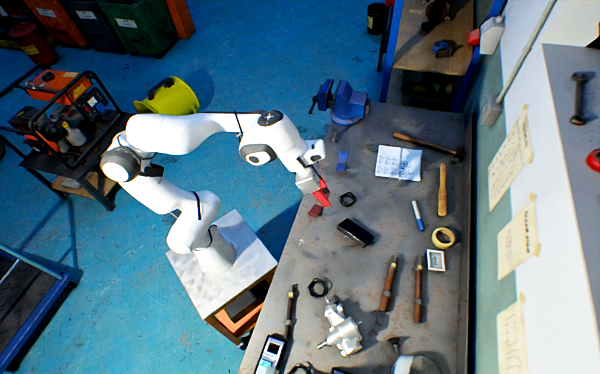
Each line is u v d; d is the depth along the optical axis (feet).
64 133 7.127
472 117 5.159
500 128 3.717
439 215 4.183
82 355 6.255
